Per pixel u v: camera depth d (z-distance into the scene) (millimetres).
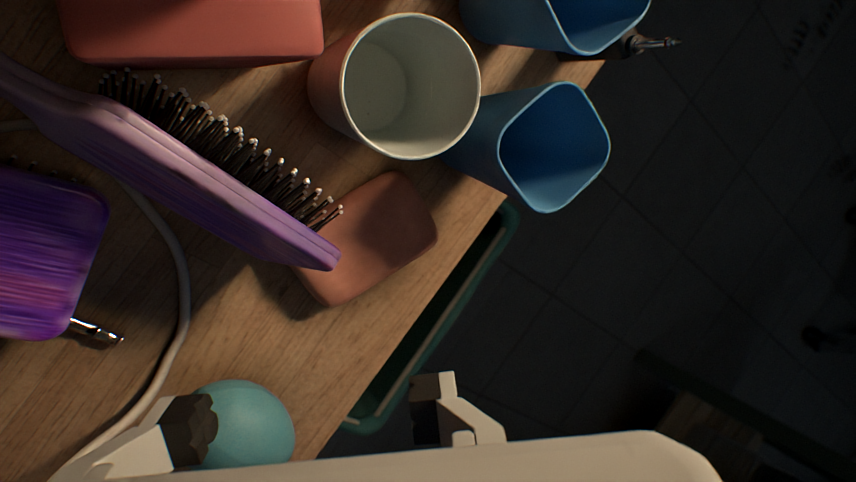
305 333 359
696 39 1682
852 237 2445
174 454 165
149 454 158
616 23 292
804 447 1479
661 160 1762
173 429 162
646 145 1714
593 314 1823
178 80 285
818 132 2105
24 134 262
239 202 228
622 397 2021
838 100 2105
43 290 248
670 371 1859
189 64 209
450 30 255
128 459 152
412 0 328
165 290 312
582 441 128
